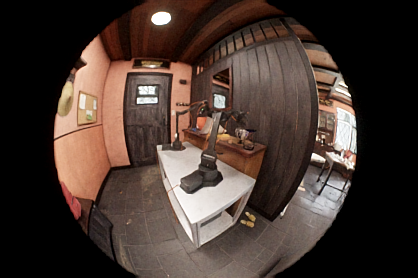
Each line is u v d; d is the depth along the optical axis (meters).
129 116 1.406
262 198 0.781
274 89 0.593
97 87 0.614
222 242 0.503
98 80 0.564
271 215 0.637
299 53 0.214
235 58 0.841
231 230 0.639
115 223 0.378
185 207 0.330
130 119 1.433
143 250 0.256
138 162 1.702
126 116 1.366
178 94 1.881
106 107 1.030
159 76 1.518
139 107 1.486
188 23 0.510
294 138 0.527
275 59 0.461
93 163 0.662
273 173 0.697
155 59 1.268
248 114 0.892
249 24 0.386
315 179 0.967
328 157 0.631
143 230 0.495
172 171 0.605
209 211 0.316
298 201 0.720
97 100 0.726
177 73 1.709
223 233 0.612
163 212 0.822
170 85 1.707
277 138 0.657
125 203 0.745
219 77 1.140
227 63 0.971
